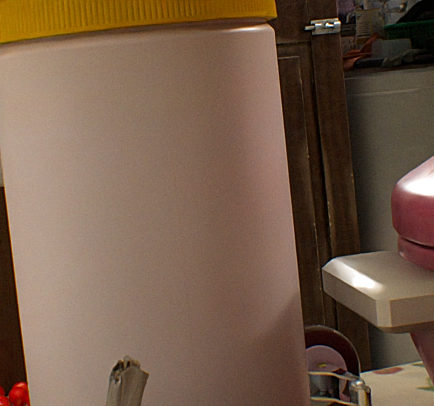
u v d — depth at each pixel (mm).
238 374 366
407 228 385
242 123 367
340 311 2874
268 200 376
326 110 2844
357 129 3054
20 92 367
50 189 364
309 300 2851
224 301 363
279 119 388
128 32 355
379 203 3059
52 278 368
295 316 389
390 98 3028
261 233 372
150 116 354
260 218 372
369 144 3051
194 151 358
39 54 360
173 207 357
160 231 357
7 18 366
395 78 3021
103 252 358
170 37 355
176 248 358
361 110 3047
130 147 355
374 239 3071
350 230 2876
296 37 2812
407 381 549
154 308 358
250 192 369
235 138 365
